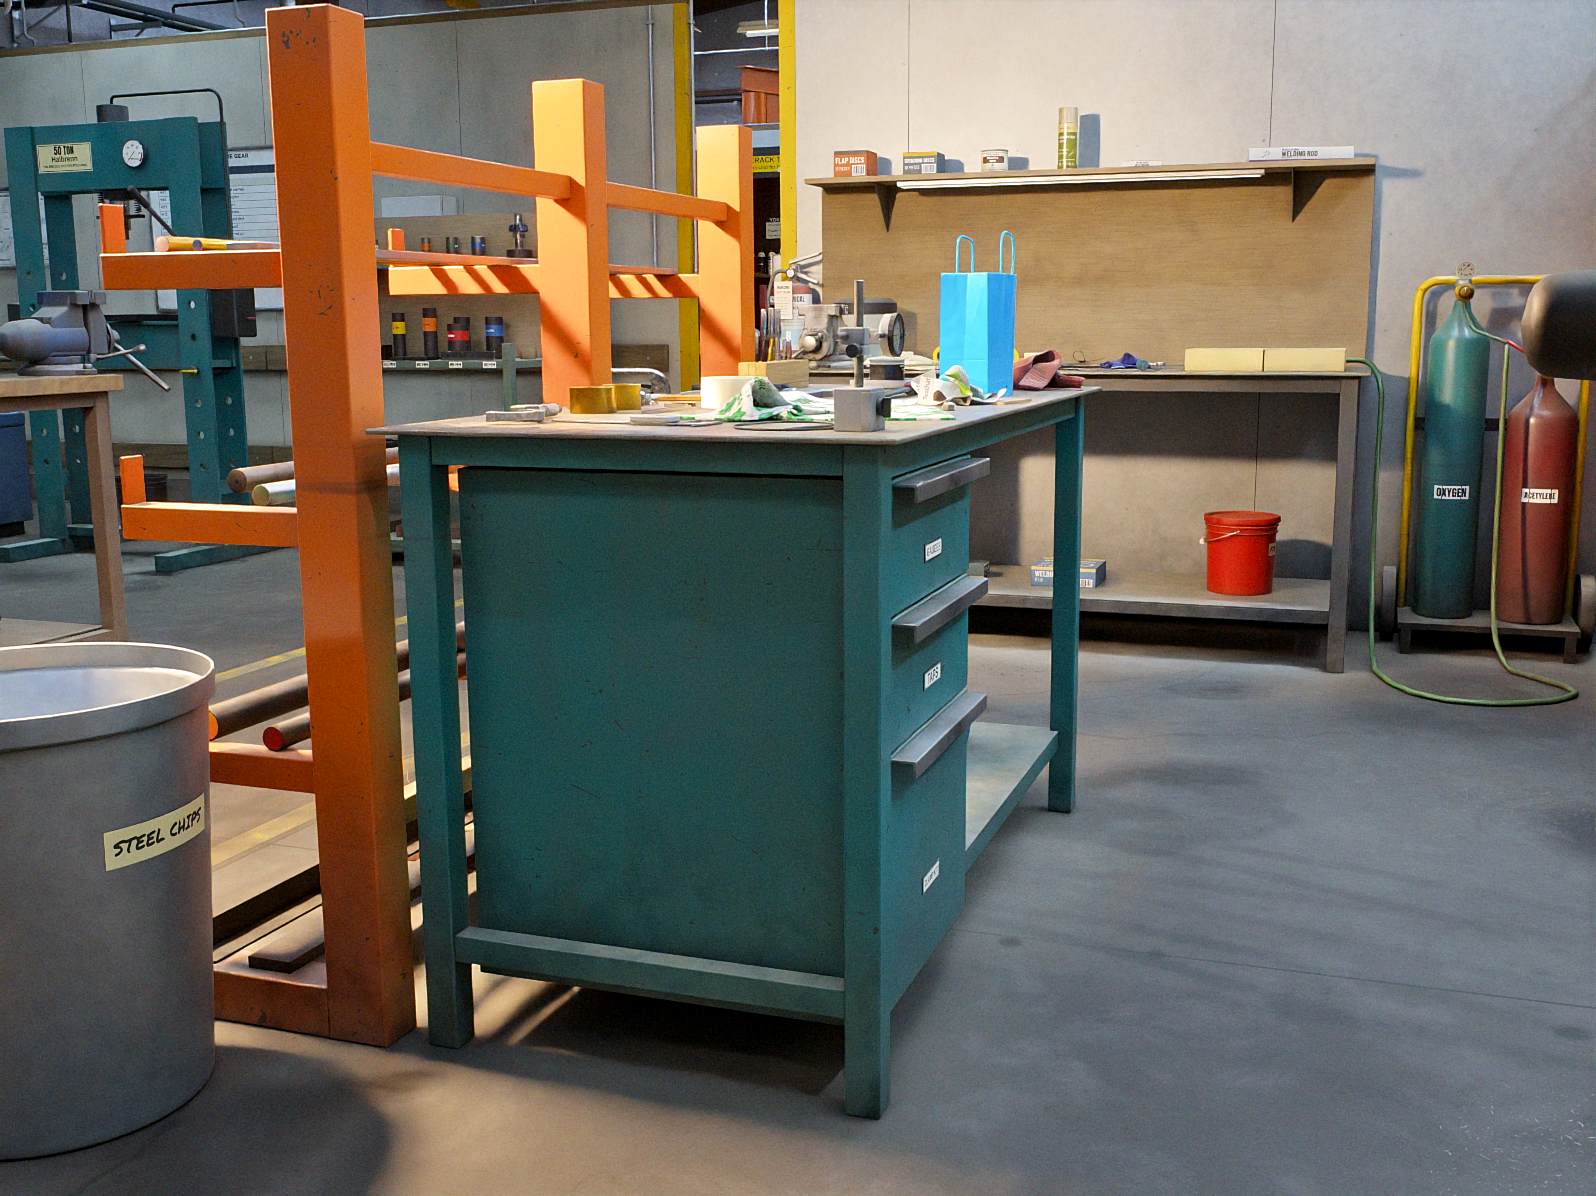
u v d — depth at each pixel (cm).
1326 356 465.6
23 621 466.4
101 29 1108.4
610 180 798.0
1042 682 459.5
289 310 214.8
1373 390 516.8
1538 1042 230.0
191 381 688.3
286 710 253.3
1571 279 29.2
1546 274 494.2
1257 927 274.3
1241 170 499.5
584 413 243.1
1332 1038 231.9
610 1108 212.7
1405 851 312.6
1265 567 495.5
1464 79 492.6
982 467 233.9
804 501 203.3
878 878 203.1
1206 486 539.8
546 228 277.9
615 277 353.8
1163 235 526.9
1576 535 497.3
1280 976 253.8
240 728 243.4
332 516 218.1
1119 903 286.0
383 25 825.9
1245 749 387.0
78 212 911.3
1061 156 521.9
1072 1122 208.2
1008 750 320.6
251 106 860.8
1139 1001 244.9
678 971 215.9
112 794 196.8
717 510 207.6
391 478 256.1
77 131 688.2
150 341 694.4
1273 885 294.4
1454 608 496.7
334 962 231.1
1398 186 504.1
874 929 204.5
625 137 791.4
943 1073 222.0
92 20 1100.1
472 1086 219.1
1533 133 488.8
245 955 244.5
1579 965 257.1
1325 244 510.6
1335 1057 225.9
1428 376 493.9
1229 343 525.7
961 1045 230.5
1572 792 350.3
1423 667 475.7
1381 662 483.0
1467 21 489.6
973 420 224.8
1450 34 491.8
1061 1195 190.9
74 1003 198.2
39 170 698.4
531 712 222.3
